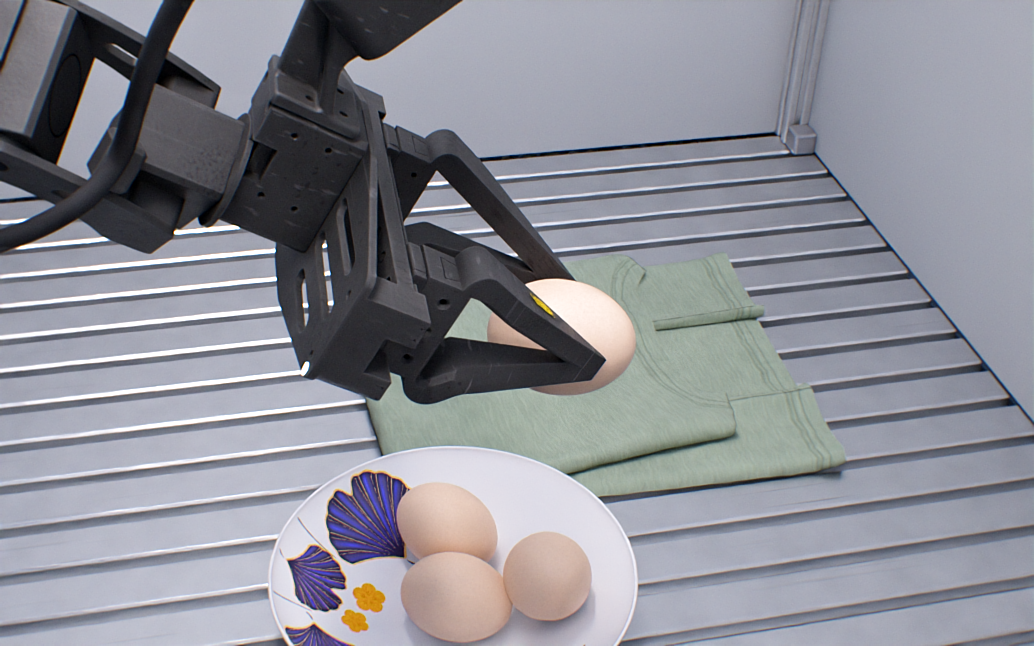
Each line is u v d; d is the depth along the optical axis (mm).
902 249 1016
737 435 850
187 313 943
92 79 1013
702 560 771
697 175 1110
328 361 423
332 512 740
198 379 887
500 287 449
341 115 449
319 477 816
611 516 728
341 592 718
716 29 1102
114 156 423
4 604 731
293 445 838
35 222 427
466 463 768
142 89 396
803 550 779
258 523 785
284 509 794
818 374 908
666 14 1084
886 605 757
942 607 747
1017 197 865
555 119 1117
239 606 735
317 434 847
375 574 735
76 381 882
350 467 824
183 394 885
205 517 787
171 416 857
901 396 892
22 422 848
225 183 451
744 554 775
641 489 812
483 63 1074
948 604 749
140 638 716
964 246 932
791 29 1115
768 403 871
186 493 803
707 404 865
